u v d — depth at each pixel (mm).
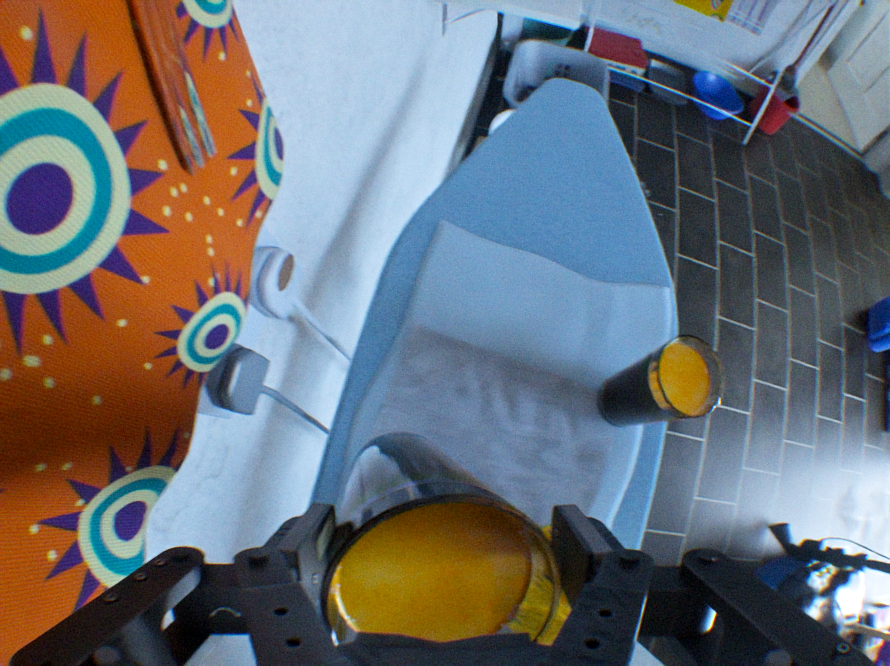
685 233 1489
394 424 441
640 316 473
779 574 962
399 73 577
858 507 1161
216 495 372
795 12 1152
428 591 120
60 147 82
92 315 124
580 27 1821
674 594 74
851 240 1515
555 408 445
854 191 1610
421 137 846
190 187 161
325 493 422
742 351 1360
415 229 503
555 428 439
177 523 304
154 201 133
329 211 496
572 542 104
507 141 540
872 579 1049
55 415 103
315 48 328
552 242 499
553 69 1537
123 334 143
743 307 1407
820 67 1950
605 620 56
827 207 1562
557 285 483
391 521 120
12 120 62
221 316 201
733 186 1563
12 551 85
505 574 125
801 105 1778
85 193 99
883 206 1599
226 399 270
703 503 1216
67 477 114
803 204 1557
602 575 78
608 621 56
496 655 57
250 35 236
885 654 622
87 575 121
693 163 1589
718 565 73
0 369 79
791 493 1205
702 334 1378
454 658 56
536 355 461
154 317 157
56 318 106
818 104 1803
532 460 430
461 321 471
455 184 520
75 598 109
